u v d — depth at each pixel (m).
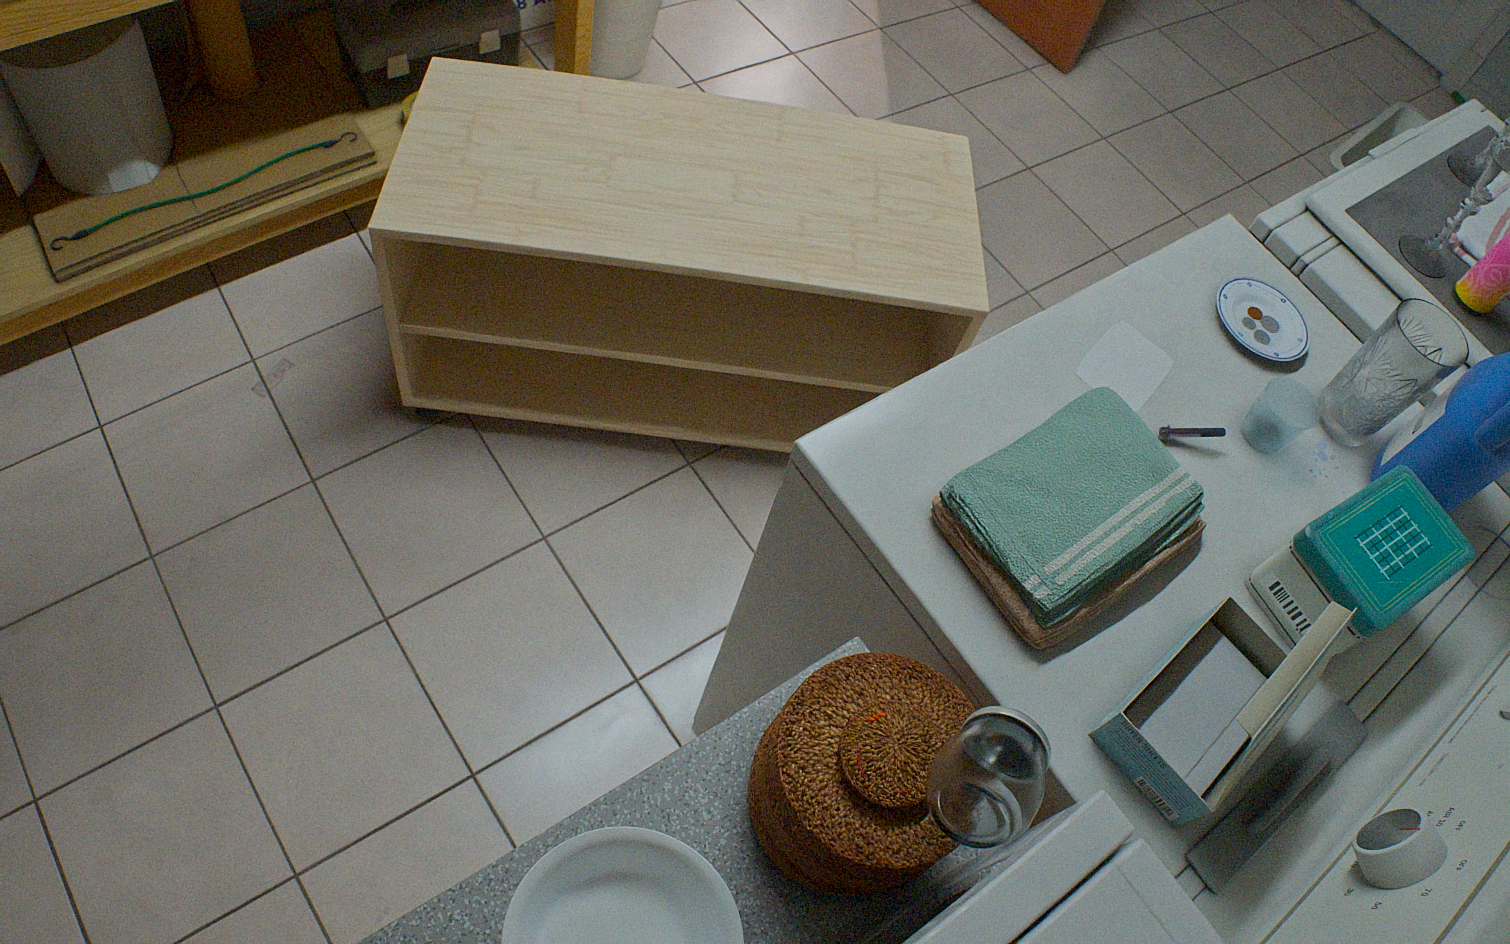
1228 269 1.171
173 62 2.007
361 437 1.879
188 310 1.955
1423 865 0.698
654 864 0.704
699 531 1.901
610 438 1.972
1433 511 0.894
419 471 1.864
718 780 0.769
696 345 1.754
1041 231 2.493
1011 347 1.042
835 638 1.048
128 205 1.791
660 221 1.570
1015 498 0.877
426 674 1.671
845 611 1.002
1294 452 1.039
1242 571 0.947
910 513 0.917
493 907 0.692
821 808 0.646
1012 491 0.882
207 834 1.470
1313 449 1.046
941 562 0.896
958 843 0.651
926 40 2.838
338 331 1.992
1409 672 0.921
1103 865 0.516
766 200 1.632
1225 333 1.113
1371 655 0.923
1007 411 0.997
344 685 1.635
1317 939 0.709
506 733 1.645
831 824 0.643
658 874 0.708
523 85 1.684
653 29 2.462
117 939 1.367
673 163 1.642
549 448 1.937
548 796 1.604
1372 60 3.318
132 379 1.852
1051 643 0.861
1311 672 0.743
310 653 1.651
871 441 0.950
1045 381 1.026
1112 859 0.512
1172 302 1.122
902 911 0.687
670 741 1.687
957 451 0.962
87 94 1.614
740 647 1.297
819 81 2.650
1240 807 0.813
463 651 1.704
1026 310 2.341
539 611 1.766
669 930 0.697
